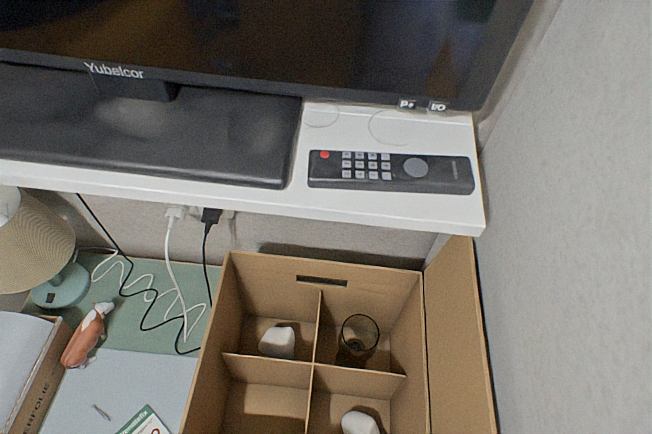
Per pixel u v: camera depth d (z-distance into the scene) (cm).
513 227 49.3
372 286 75.8
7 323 79.6
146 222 91.9
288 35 38.6
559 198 40.5
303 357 89.2
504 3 34.6
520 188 48.7
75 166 44.7
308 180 44.1
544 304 41.2
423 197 45.0
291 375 78.4
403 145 49.0
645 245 29.6
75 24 40.4
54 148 44.6
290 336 84.9
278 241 92.5
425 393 60.3
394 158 45.6
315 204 44.1
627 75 33.5
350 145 48.7
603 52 36.9
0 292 79.0
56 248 80.2
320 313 88.5
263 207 44.6
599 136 35.8
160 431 81.3
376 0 35.3
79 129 46.1
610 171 33.9
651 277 28.8
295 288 80.0
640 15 33.0
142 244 100.1
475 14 35.5
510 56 52.0
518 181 49.4
